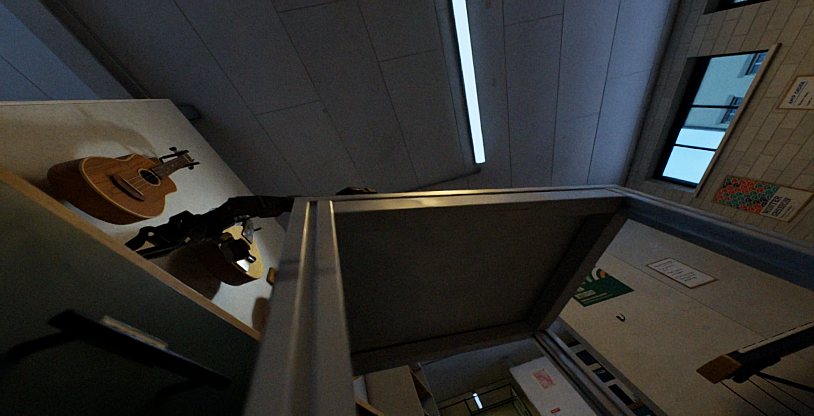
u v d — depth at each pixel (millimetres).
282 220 2067
